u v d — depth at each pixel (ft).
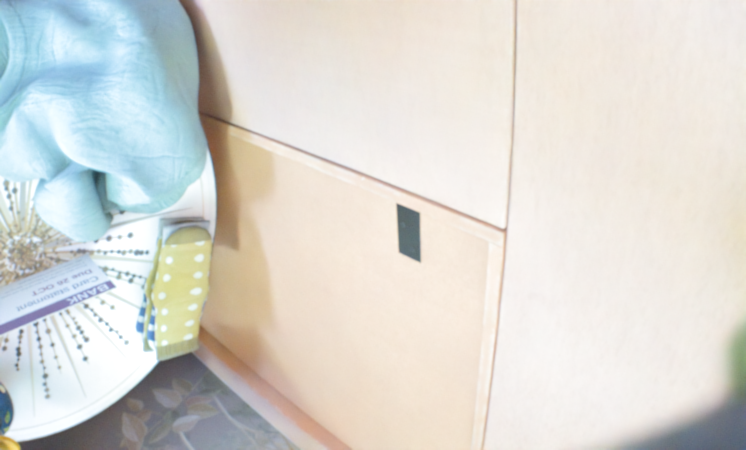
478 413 2.051
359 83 1.736
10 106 1.667
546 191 1.421
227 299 3.667
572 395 1.662
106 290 2.004
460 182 1.623
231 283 3.486
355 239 2.306
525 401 1.836
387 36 1.566
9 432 2.151
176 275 2.432
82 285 2.022
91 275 2.089
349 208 2.241
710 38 0.947
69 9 1.781
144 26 1.875
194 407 4.082
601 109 1.205
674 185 1.148
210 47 2.267
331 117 1.907
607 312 1.436
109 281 2.059
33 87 1.670
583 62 1.184
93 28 1.793
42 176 1.782
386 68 1.627
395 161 1.780
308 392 3.399
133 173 1.887
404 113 1.659
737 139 0.994
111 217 2.199
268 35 1.952
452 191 1.662
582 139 1.277
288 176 2.457
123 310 2.462
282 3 1.819
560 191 1.389
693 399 1.326
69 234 1.950
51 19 1.722
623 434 1.567
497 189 1.536
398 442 2.858
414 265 2.109
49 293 1.957
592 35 1.137
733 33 0.906
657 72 1.066
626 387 1.488
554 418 1.766
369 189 1.927
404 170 1.769
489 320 1.785
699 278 1.189
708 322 1.212
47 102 1.693
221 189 2.999
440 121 1.574
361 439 3.172
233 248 3.222
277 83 2.041
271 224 2.760
